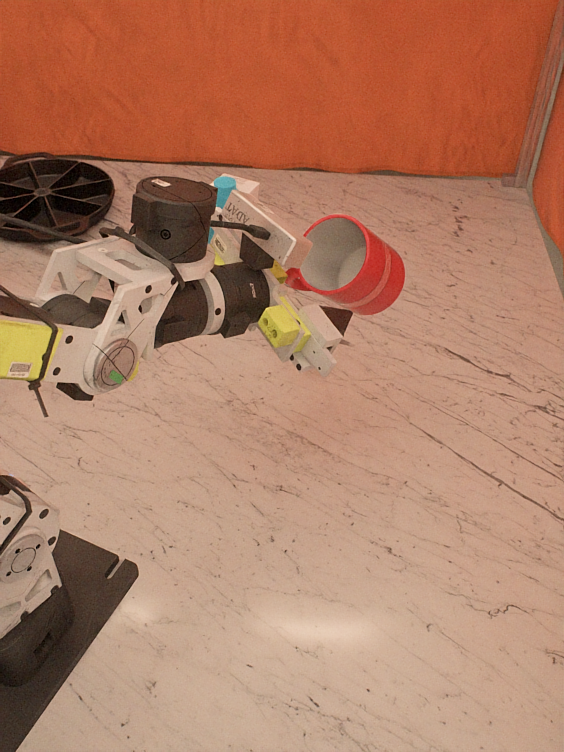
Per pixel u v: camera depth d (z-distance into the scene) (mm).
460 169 1296
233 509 774
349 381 918
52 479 798
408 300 1040
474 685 643
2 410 870
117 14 1158
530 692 639
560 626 685
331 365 653
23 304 495
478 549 744
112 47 1194
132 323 540
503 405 893
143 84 1229
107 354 528
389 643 669
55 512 579
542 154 1229
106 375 538
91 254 560
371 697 634
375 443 844
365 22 1135
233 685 639
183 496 785
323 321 666
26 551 555
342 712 624
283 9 1133
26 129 1294
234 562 727
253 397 894
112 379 545
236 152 1304
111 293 1039
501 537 755
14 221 571
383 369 935
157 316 559
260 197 1238
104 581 698
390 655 661
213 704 627
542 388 916
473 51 1160
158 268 560
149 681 640
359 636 674
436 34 1146
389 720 620
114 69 1218
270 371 928
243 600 698
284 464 819
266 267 659
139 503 777
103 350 527
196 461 820
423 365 942
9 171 1237
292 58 1185
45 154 1271
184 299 605
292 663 654
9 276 1063
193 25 1167
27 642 602
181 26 1169
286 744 604
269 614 688
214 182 970
